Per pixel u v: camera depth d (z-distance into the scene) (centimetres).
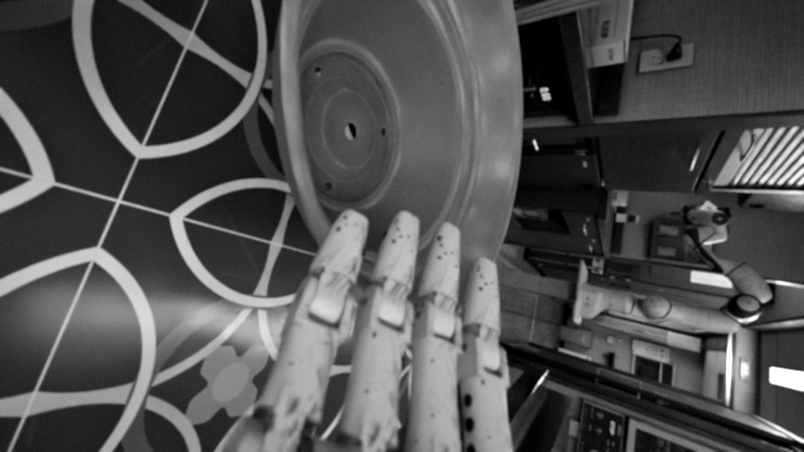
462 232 35.5
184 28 21.0
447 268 11.8
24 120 15.9
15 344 16.3
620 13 75.6
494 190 37.3
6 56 15.3
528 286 201.7
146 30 19.4
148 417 21.2
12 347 16.2
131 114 19.2
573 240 228.0
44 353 17.1
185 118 21.5
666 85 88.6
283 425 6.3
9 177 15.7
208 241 23.3
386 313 9.6
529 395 88.8
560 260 376.8
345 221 10.2
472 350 10.7
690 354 566.5
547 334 559.2
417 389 9.0
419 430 8.2
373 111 35.0
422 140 38.3
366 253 25.9
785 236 194.7
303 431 32.0
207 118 22.5
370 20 29.4
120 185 19.1
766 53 78.7
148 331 20.8
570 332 651.9
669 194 232.7
